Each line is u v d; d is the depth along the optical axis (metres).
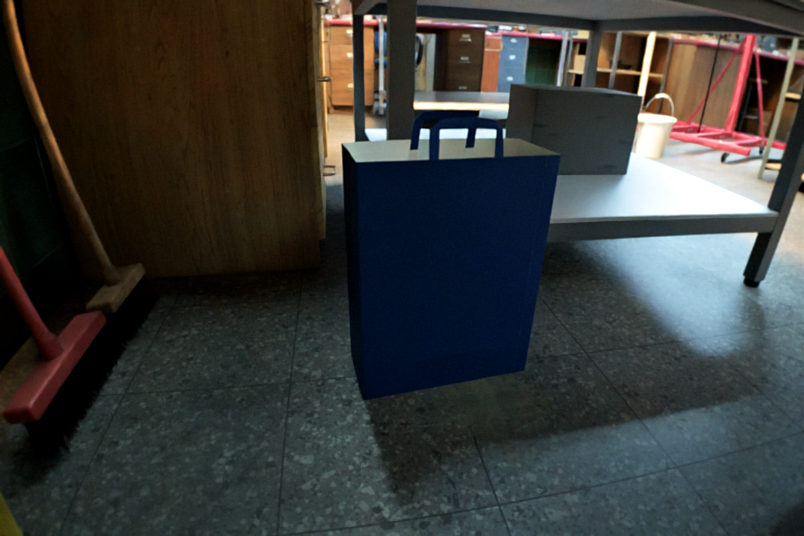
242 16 0.896
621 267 1.283
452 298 0.721
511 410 0.754
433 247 0.666
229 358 0.848
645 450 0.677
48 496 0.540
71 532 0.499
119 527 0.518
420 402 0.764
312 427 0.703
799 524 0.538
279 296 1.066
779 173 1.077
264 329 0.940
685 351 0.918
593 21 1.827
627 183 1.249
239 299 1.046
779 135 4.288
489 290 0.737
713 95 3.839
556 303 1.084
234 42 0.917
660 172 1.402
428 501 0.592
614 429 0.718
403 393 0.782
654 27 1.483
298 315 0.994
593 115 1.232
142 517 0.536
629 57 4.222
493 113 4.407
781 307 1.099
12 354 0.798
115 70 0.888
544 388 0.806
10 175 0.814
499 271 0.726
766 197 2.102
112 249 1.066
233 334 0.919
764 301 1.126
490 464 0.652
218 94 0.959
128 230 1.054
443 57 4.004
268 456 0.647
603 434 0.708
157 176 1.011
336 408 0.743
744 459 0.654
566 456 0.667
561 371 0.851
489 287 0.734
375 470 0.635
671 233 1.038
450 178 0.624
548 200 0.696
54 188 0.981
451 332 0.752
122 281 0.875
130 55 0.882
